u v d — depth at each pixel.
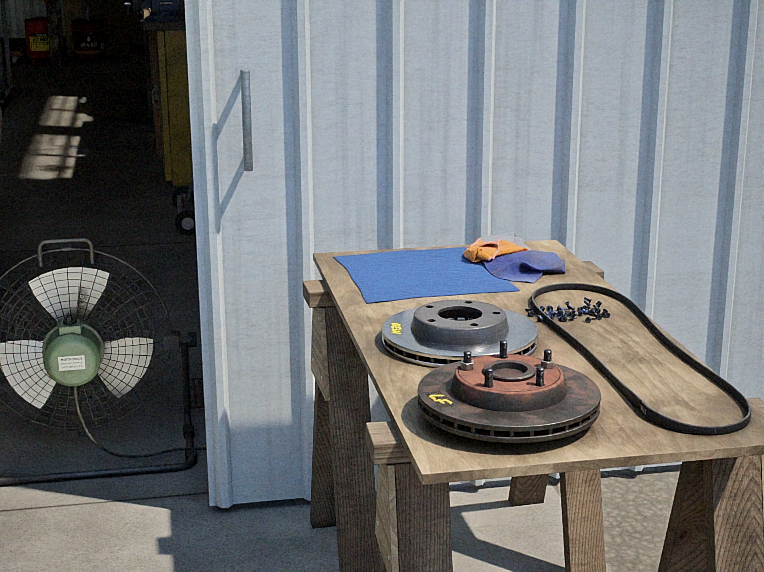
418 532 2.063
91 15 12.218
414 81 3.088
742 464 2.141
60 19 12.052
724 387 2.207
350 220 3.163
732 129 3.279
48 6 11.422
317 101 3.058
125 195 6.779
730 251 3.363
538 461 1.934
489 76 3.099
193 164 3.048
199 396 4.094
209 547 3.165
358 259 2.979
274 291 3.181
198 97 2.998
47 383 3.576
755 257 3.403
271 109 3.043
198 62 2.969
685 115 3.245
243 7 2.960
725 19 3.188
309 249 3.145
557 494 3.433
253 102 3.030
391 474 2.055
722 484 2.136
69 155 7.796
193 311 4.924
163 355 4.463
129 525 3.275
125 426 3.877
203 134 3.016
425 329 2.372
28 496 3.434
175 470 3.567
